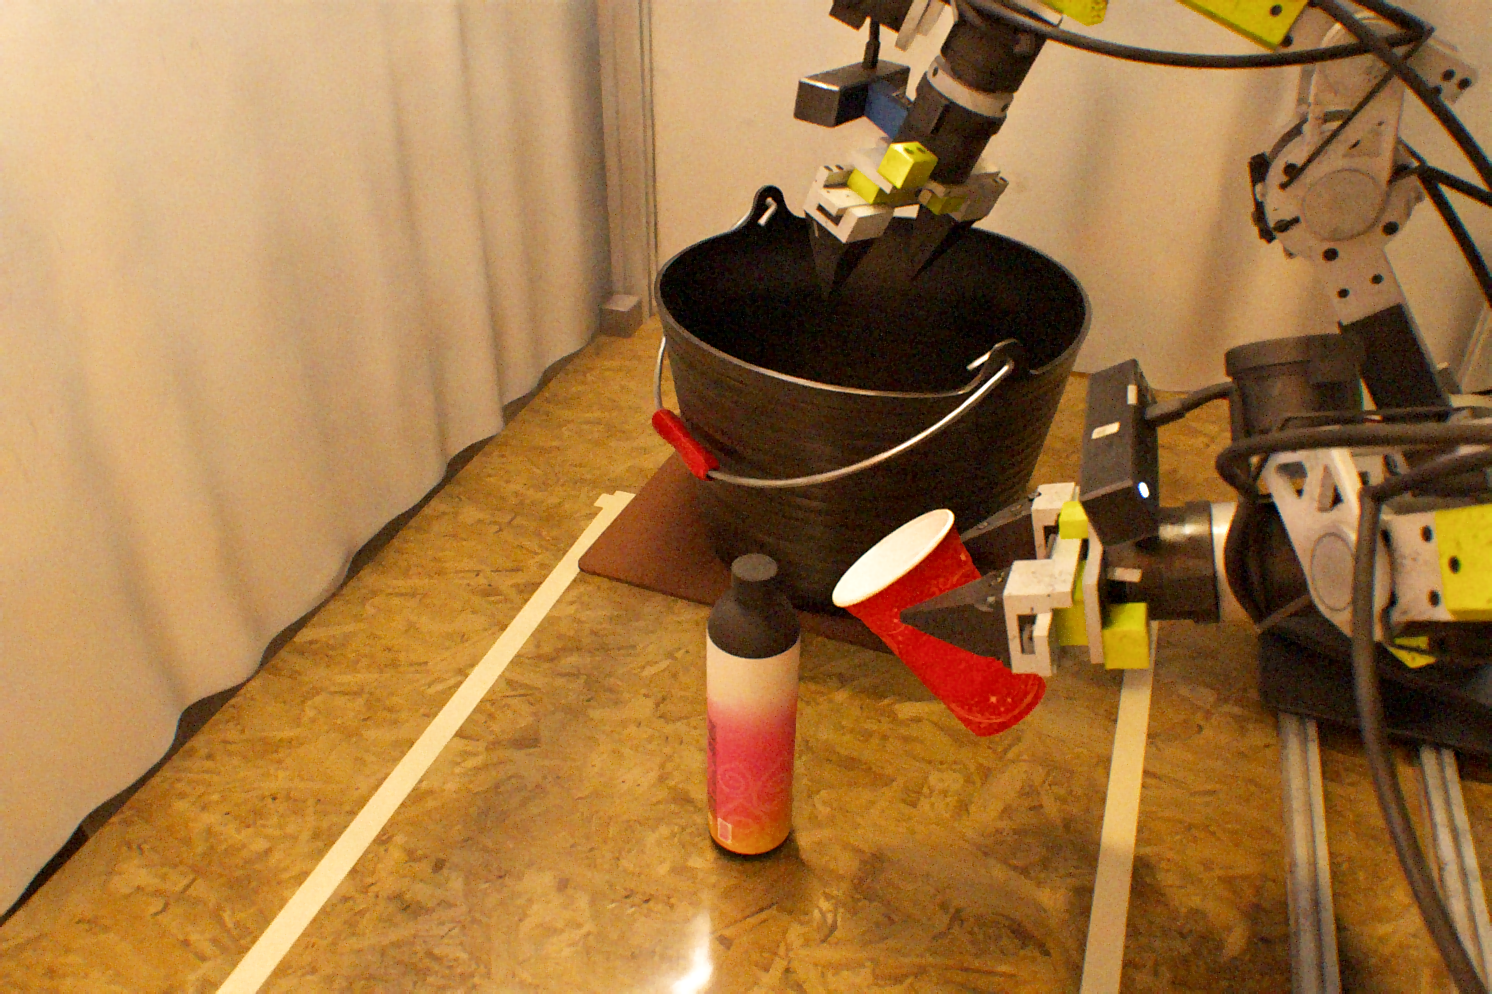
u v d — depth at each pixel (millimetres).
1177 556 579
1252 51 1091
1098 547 590
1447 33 1047
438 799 790
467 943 699
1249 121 1124
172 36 716
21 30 626
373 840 761
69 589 717
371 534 1034
